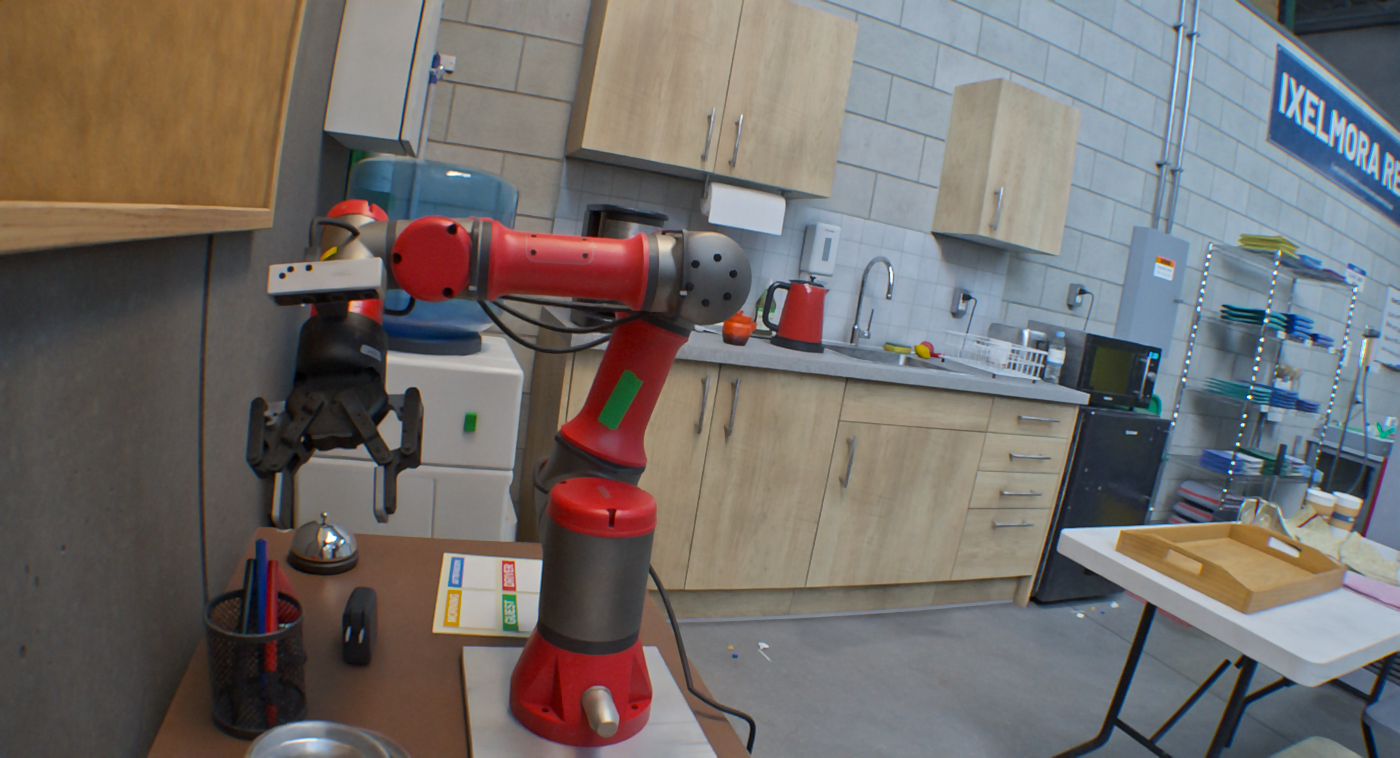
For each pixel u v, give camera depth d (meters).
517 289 0.570
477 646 0.725
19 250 0.264
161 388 0.537
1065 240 3.317
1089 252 3.391
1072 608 2.958
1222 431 4.133
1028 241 2.844
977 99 2.780
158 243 0.495
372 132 1.169
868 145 2.844
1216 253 3.779
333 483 0.986
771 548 2.380
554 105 2.394
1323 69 3.927
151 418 0.518
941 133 2.953
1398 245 4.729
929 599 2.773
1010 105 2.683
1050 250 2.896
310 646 0.650
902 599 2.721
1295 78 3.806
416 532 1.045
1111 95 3.258
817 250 2.745
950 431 2.547
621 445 0.695
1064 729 2.013
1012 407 2.633
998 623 2.729
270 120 0.730
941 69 2.891
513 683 0.614
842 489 2.431
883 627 2.578
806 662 2.257
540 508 0.672
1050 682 2.298
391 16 1.135
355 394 0.538
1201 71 3.472
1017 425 2.661
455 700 0.627
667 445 2.174
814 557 2.449
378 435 0.531
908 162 2.925
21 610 0.311
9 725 0.288
